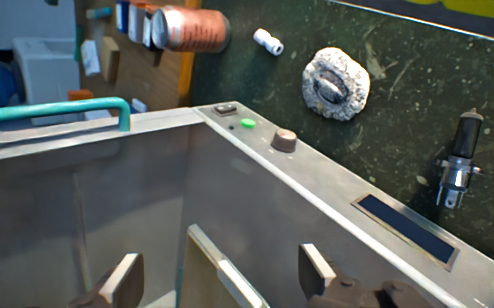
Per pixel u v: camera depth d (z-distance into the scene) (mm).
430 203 303
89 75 956
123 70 787
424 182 303
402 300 99
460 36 256
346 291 105
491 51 242
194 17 419
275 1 398
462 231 285
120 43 768
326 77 341
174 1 543
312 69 357
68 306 97
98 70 923
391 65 305
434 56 274
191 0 522
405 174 316
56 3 802
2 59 1928
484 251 274
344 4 328
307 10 365
